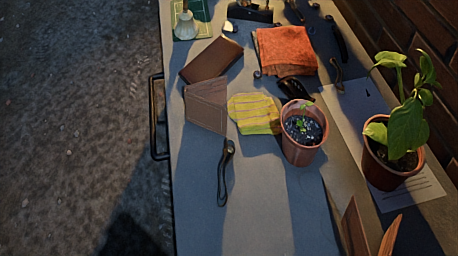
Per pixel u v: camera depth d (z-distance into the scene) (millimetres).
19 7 2242
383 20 1042
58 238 1267
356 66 945
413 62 932
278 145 779
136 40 2010
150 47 1967
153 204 1349
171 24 1073
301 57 926
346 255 623
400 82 646
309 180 721
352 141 783
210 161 753
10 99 1711
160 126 1598
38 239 1265
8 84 1786
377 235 645
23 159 1489
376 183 695
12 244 1255
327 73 928
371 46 1112
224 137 794
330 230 652
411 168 654
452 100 811
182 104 861
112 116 1640
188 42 1019
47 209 1340
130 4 2252
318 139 715
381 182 683
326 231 651
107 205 1349
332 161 750
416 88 599
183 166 746
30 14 2190
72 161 1480
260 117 816
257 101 854
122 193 1381
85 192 1386
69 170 1452
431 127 886
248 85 902
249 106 844
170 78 922
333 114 835
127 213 1327
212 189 710
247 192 705
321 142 683
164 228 1287
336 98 869
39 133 1579
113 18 2153
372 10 1095
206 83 798
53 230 1287
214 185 716
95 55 1927
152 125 843
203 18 1092
